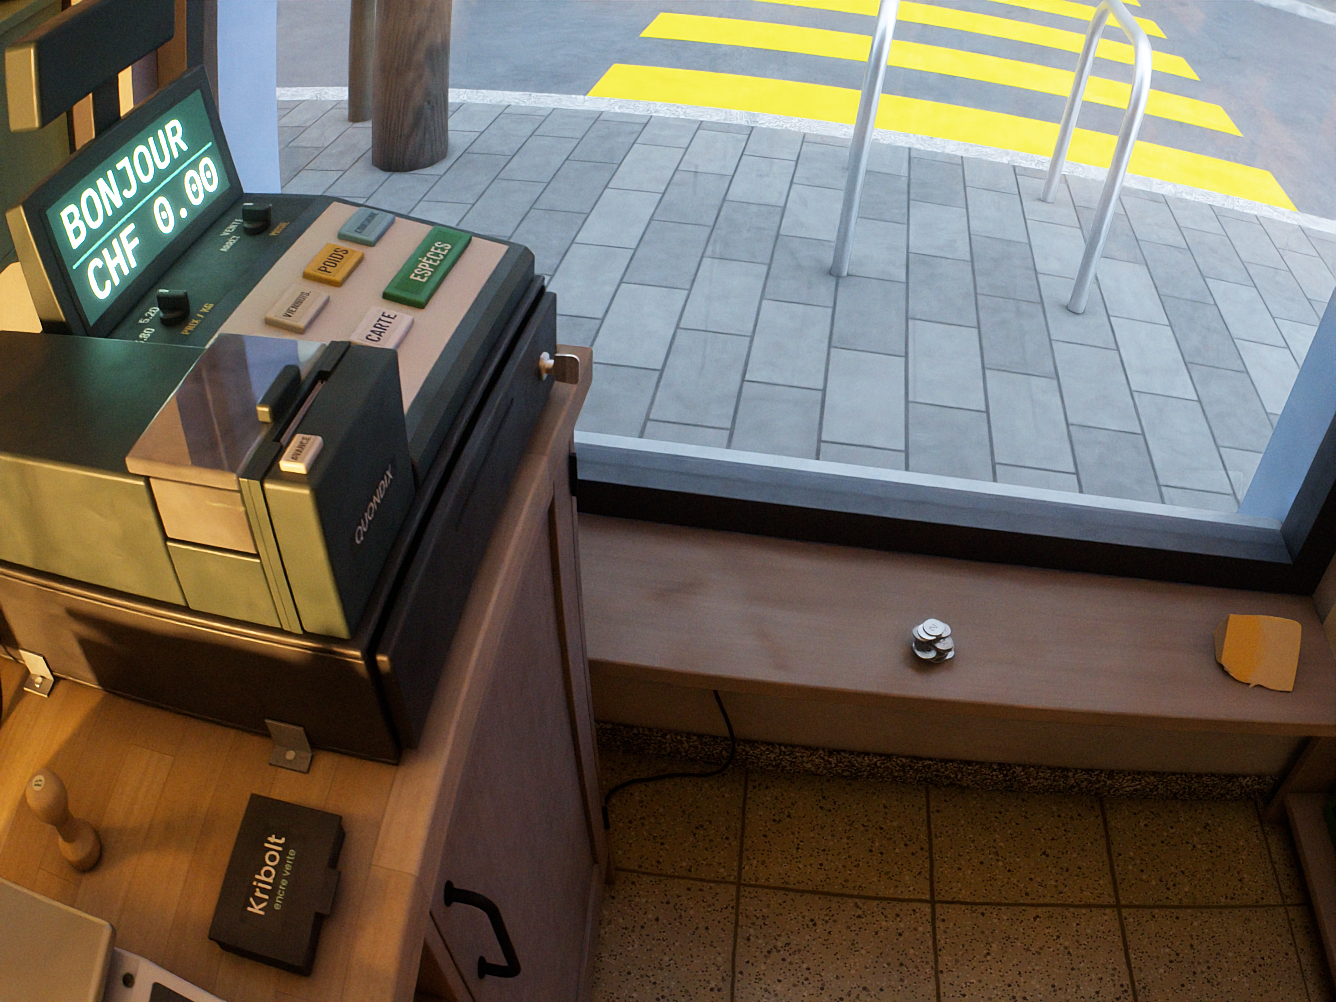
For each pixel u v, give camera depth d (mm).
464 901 599
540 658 927
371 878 474
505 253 734
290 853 448
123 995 293
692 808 1585
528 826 891
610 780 1576
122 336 495
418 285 650
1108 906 1647
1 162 653
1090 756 1753
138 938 373
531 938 890
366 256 655
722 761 1654
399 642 499
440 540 564
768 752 1649
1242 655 1469
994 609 1460
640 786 1586
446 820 550
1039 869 1673
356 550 469
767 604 1358
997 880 1637
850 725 1638
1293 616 1605
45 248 412
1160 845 1767
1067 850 1716
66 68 392
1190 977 1573
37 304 426
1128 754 1762
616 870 1457
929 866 1626
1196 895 1702
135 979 303
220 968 390
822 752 1661
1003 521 1511
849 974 1441
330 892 443
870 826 1656
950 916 1564
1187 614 1550
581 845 1187
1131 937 1610
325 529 426
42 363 410
